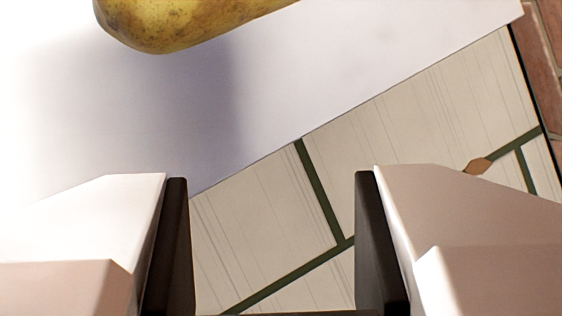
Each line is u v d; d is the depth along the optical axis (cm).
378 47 32.6
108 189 9.2
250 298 128.8
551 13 125.9
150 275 7.9
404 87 131.9
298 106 31.9
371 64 32.6
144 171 30.3
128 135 29.9
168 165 30.5
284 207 128.2
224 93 30.8
